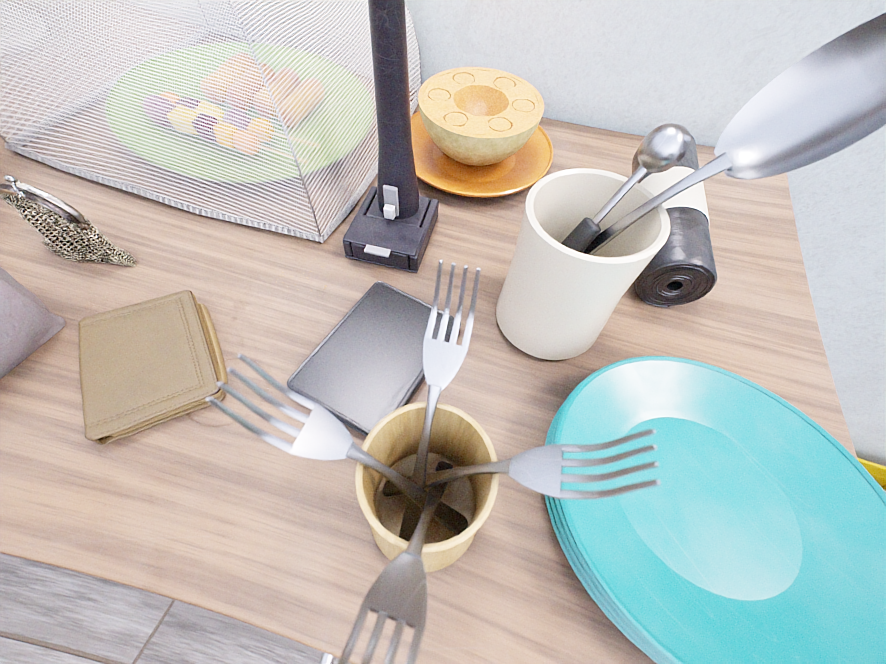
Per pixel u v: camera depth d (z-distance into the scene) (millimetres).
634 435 162
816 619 240
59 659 859
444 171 488
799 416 293
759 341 379
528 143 518
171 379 310
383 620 149
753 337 382
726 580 248
